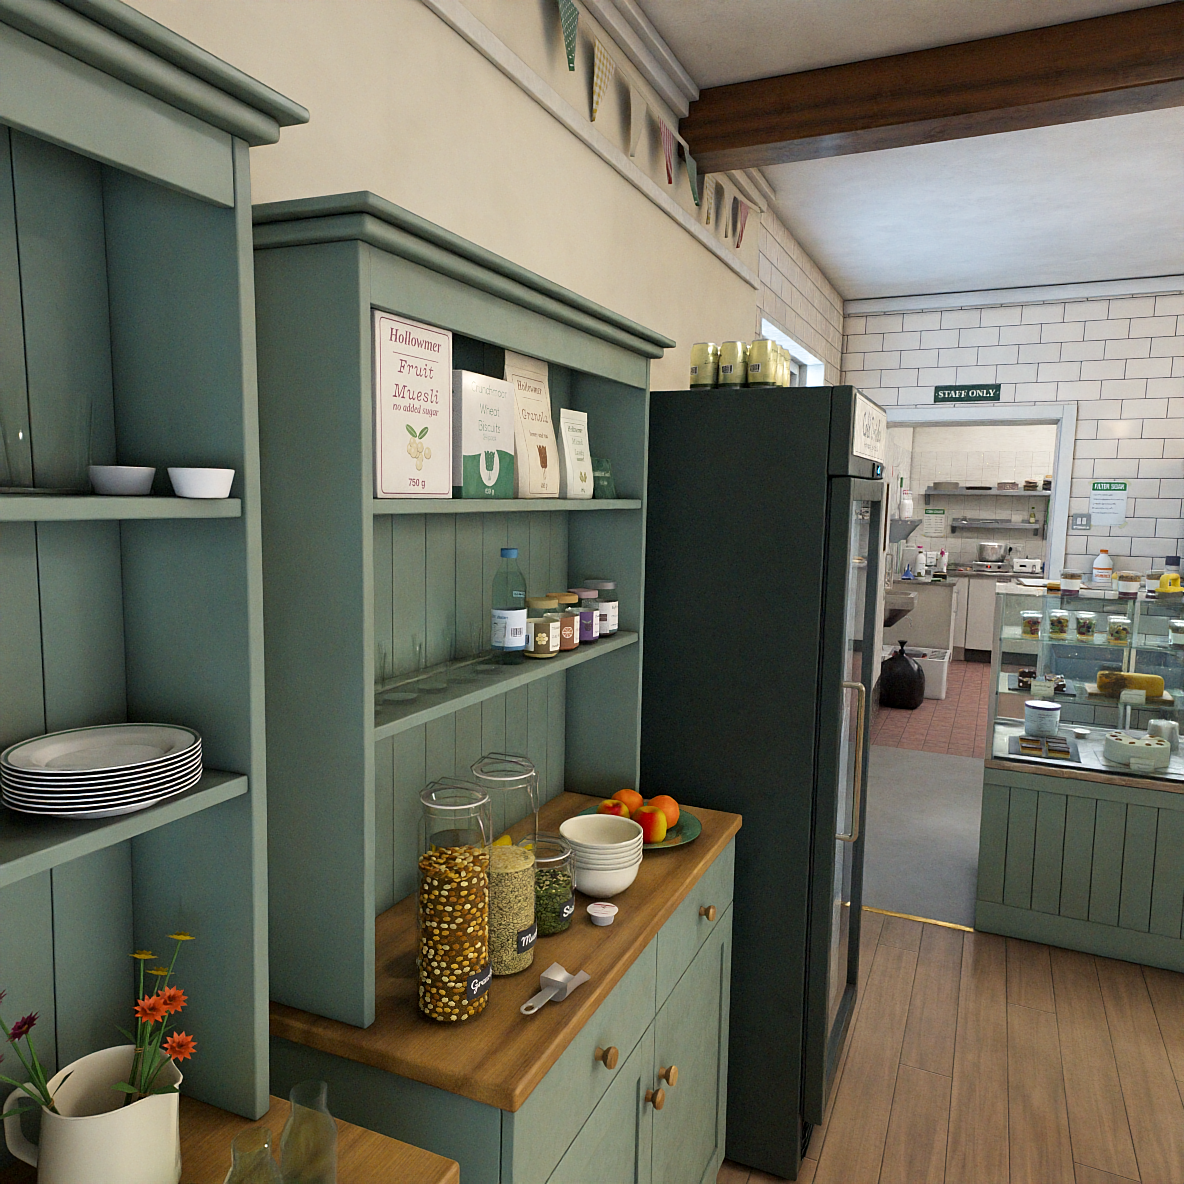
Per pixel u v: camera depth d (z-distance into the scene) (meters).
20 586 0.947
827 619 2.020
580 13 1.975
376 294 1.147
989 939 3.420
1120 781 3.240
